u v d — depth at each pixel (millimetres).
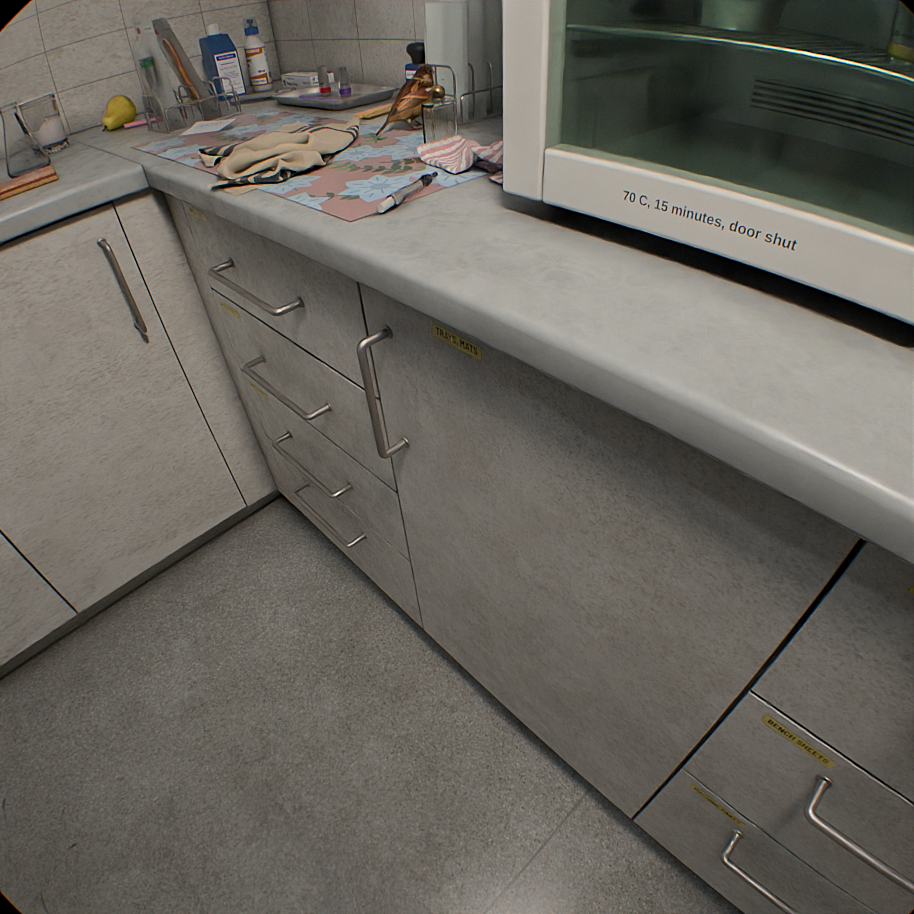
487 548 676
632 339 362
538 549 586
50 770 974
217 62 1147
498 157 609
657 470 400
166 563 1326
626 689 608
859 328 366
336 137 734
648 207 426
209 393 1120
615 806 923
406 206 566
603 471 444
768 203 360
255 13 1279
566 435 453
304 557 1349
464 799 945
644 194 422
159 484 1134
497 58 860
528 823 911
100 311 887
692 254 457
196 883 843
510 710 955
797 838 510
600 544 500
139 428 1042
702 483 375
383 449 655
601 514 475
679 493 395
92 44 1061
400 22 1040
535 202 560
